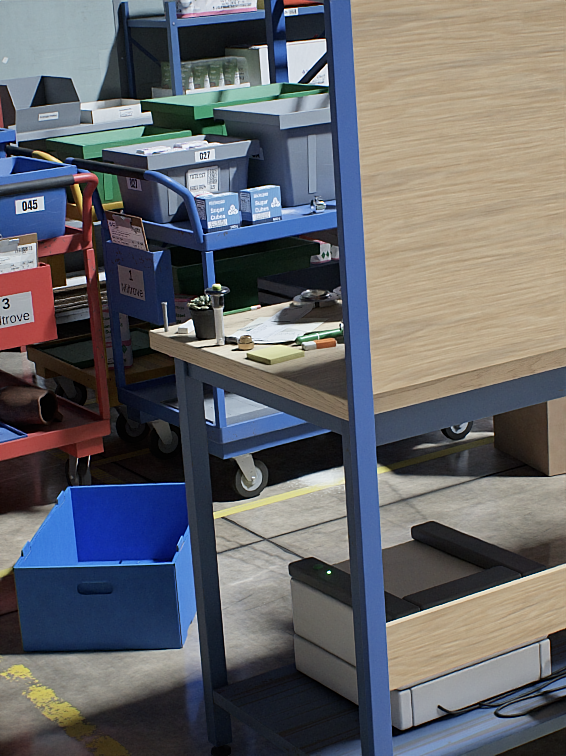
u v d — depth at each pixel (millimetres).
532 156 2820
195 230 4753
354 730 3232
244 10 7429
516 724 3210
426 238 2732
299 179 5233
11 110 6955
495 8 2720
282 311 3378
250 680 3480
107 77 7589
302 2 6458
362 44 2595
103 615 4038
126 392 5387
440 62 2681
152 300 4941
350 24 2573
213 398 4904
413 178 2696
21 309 4780
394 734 3205
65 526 4530
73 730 3662
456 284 2784
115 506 4602
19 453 4945
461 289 2791
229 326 3289
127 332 5715
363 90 2612
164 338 3251
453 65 2696
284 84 6139
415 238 2720
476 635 2956
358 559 2795
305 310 3373
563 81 2826
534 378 2988
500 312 2846
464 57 2705
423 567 3443
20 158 5182
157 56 7704
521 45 2763
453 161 2733
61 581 4027
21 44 7339
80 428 5042
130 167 4808
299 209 5203
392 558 3507
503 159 2788
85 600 4031
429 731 3207
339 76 2580
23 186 4661
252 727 3328
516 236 2834
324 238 6470
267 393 3024
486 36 2721
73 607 4040
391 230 2691
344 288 2667
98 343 5024
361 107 2616
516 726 3202
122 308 5120
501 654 3308
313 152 5232
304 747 3179
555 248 2886
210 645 3429
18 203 4846
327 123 5233
